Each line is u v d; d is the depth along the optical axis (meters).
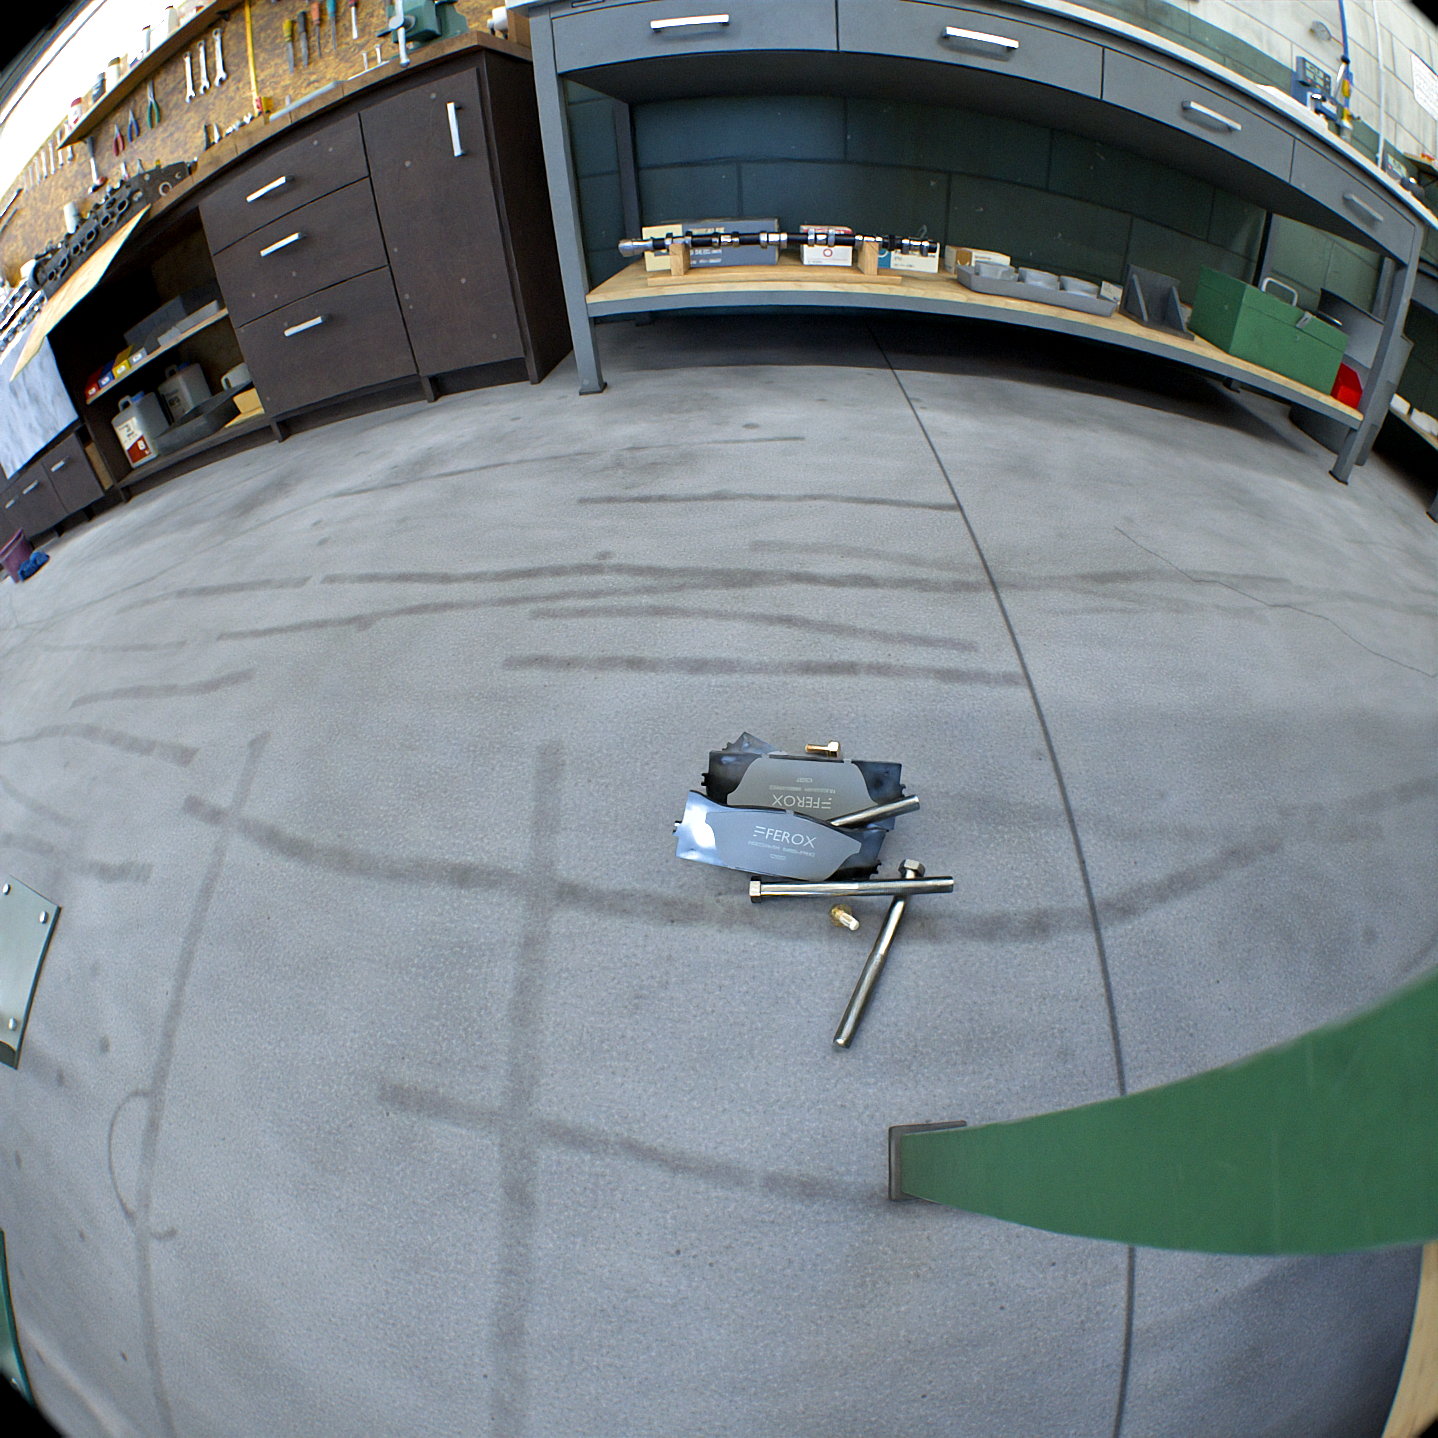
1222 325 0.889
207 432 1.255
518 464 0.932
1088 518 0.774
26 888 0.400
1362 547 0.796
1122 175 1.018
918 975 0.397
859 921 0.426
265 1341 0.177
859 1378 0.214
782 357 1.241
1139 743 0.514
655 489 0.834
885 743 0.529
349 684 0.610
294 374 1.107
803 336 1.370
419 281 0.978
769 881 0.451
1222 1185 0.063
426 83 0.612
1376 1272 0.131
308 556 0.814
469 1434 0.168
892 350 1.289
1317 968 0.343
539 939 0.424
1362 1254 0.154
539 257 1.094
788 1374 0.220
